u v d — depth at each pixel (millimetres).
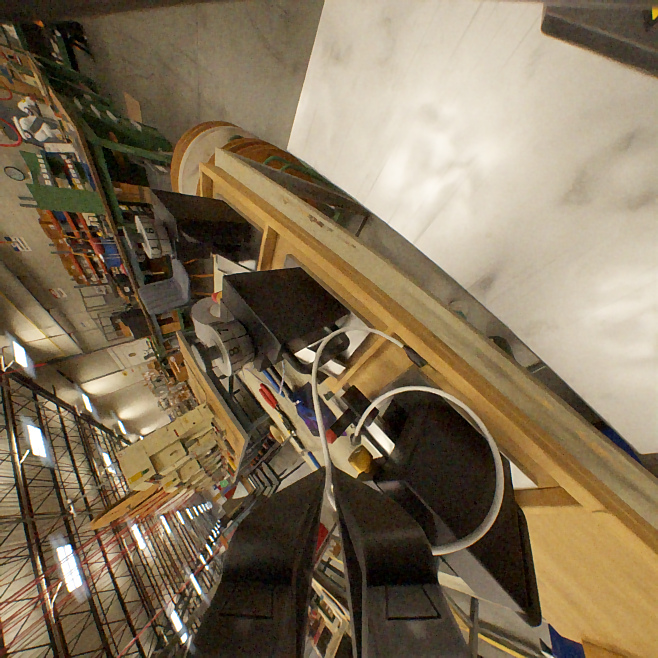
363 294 173
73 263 6017
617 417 117
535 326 132
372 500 66
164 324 3522
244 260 296
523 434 126
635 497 118
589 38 76
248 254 283
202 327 314
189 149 674
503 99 102
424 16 108
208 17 1056
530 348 138
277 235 241
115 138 1502
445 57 110
